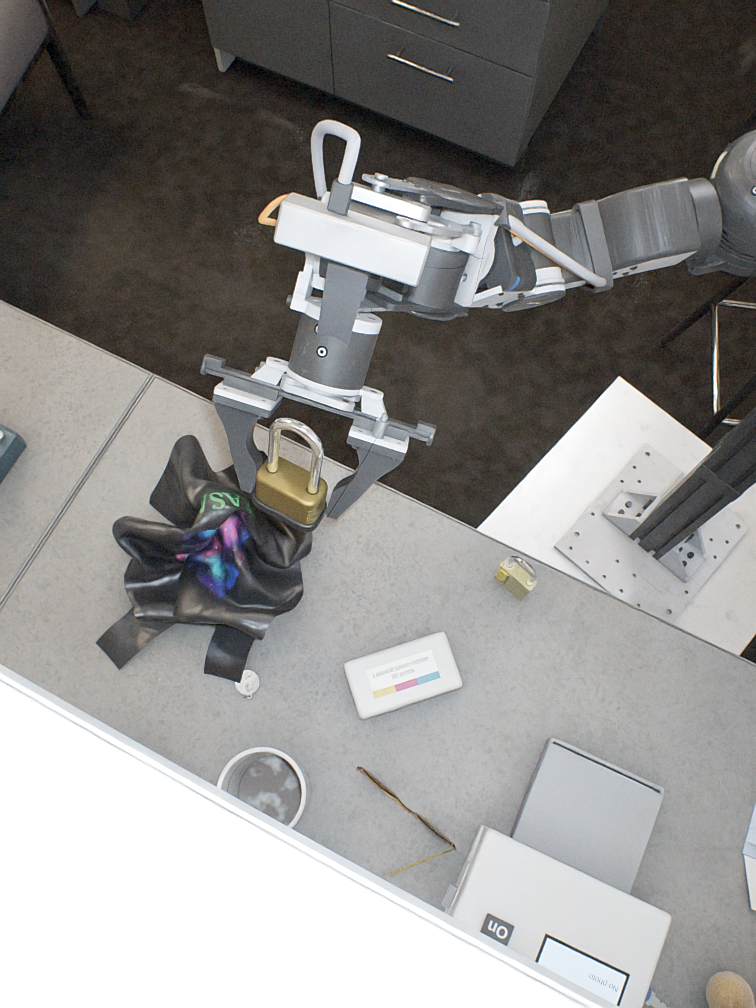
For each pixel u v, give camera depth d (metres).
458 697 0.831
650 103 2.245
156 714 0.824
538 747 0.815
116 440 0.921
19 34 1.812
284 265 2.064
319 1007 0.248
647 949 0.697
